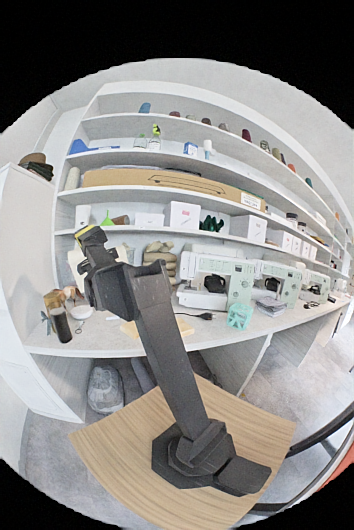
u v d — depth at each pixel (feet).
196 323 2.076
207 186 2.247
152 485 0.374
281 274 2.722
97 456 0.518
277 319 2.294
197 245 2.916
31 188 0.886
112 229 2.105
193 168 2.316
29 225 1.142
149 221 2.294
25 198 0.857
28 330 1.259
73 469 0.729
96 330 1.674
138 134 1.886
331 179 2.631
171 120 1.442
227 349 3.224
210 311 2.472
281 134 1.709
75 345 1.341
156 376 0.490
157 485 0.379
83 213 1.922
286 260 3.221
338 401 1.807
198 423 0.500
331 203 3.352
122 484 0.328
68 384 1.946
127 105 1.149
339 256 4.889
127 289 0.450
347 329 5.780
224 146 2.260
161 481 0.421
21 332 1.098
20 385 1.199
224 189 2.336
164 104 1.303
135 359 3.888
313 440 0.788
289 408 2.400
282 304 2.374
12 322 0.941
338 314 3.995
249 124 1.676
